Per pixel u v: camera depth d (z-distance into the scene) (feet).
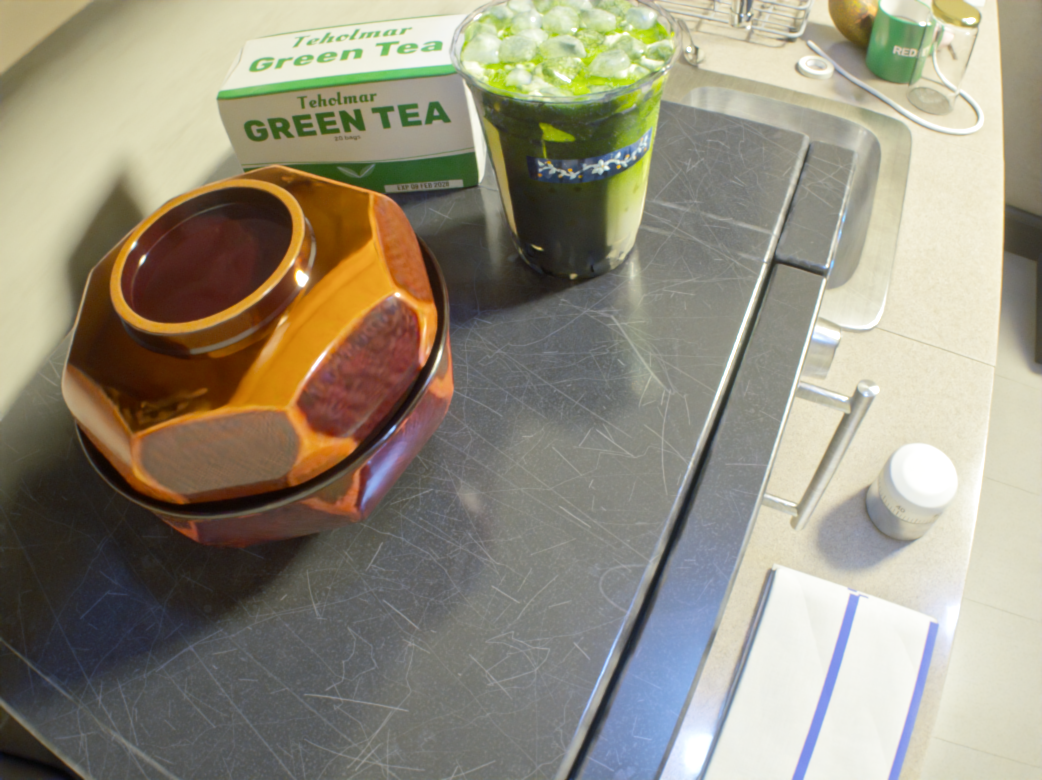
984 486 5.026
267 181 0.890
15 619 0.959
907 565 1.833
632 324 1.186
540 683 0.883
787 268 1.238
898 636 1.699
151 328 0.713
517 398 1.123
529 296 1.235
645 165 1.098
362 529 1.019
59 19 0.498
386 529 1.016
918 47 2.866
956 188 2.626
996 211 2.546
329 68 1.236
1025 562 4.655
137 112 1.454
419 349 0.812
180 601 0.970
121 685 0.901
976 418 2.061
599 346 1.166
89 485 1.088
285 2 1.741
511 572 0.969
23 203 1.264
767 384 1.110
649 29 1.012
